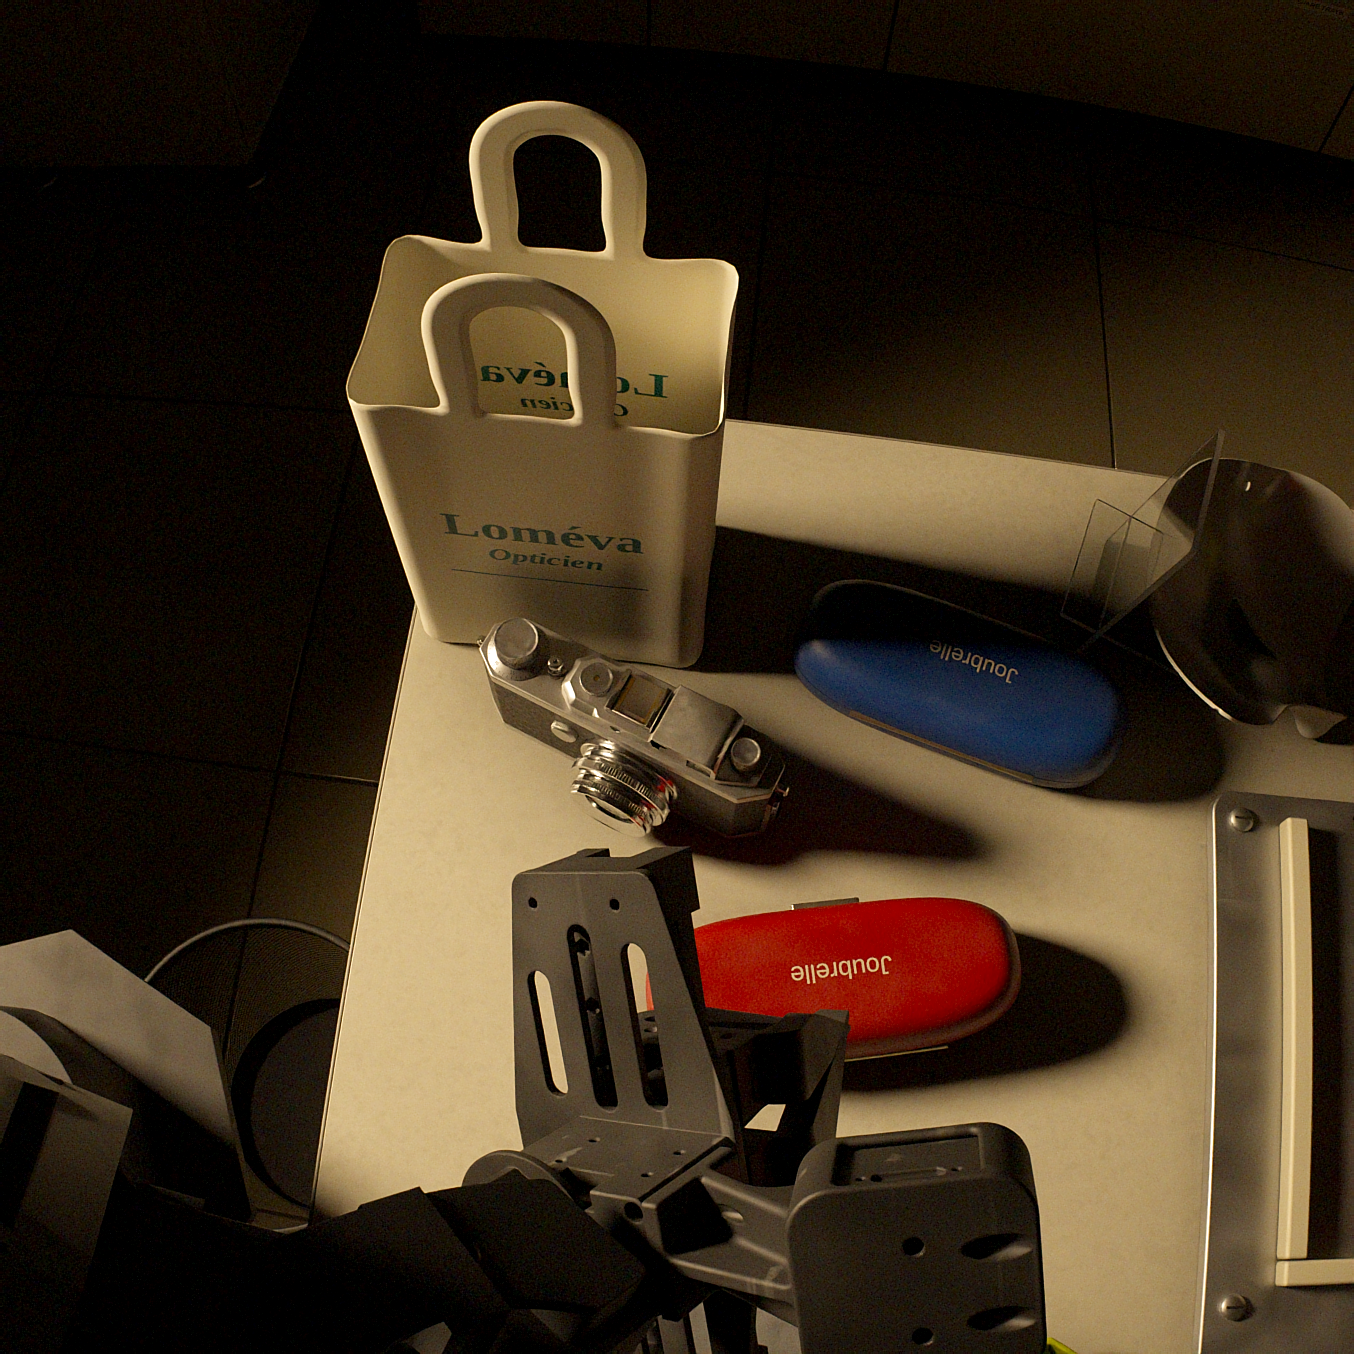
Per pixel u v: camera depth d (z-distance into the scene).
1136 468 1.583
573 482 0.496
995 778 0.624
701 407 0.578
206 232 1.691
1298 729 0.630
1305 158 1.783
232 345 1.615
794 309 1.657
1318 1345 0.509
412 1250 0.228
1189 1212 0.544
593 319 0.405
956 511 0.680
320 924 1.334
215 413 1.573
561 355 0.551
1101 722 0.591
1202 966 0.590
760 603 0.656
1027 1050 0.574
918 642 0.604
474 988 0.578
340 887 1.351
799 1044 0.326
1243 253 1.738
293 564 1.494
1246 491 0.635
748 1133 0.332
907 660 0.600
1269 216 1.773
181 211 1.706
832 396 1.606
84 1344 0.186
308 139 1.762
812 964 0.545
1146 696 0.643
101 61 1.429
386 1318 0.213
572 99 1.800
